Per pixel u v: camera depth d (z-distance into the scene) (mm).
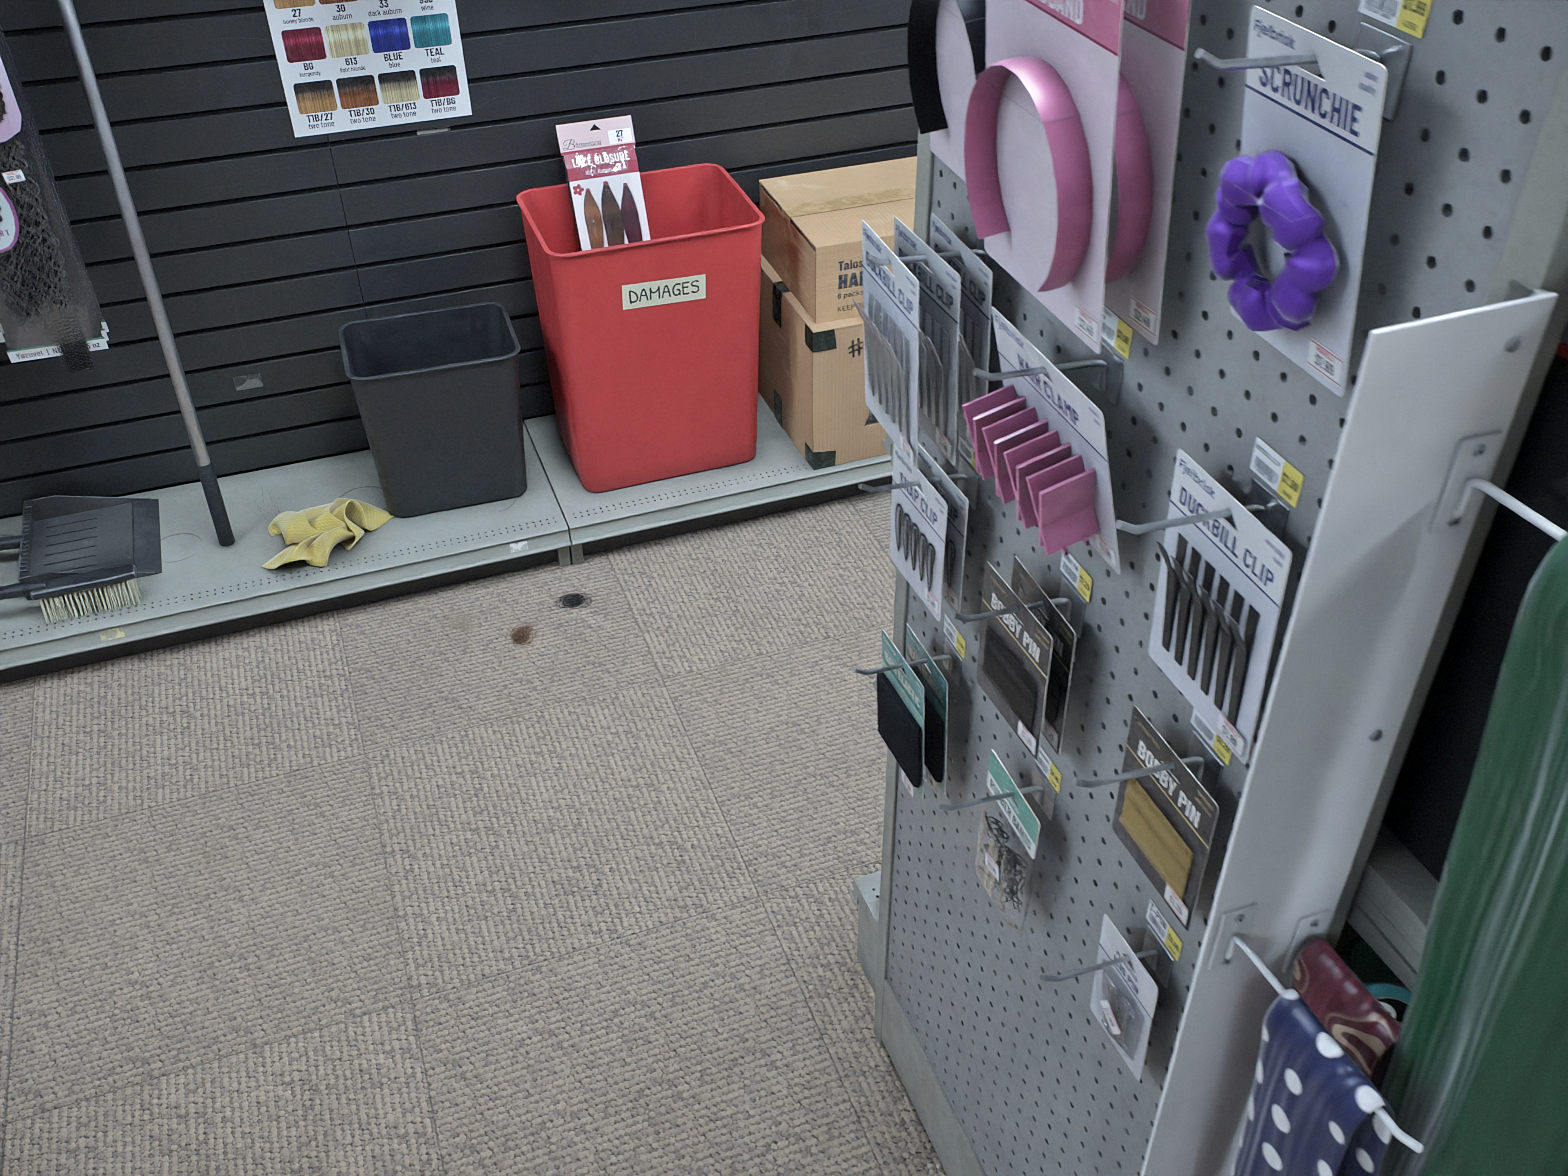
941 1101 1680
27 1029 1923
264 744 2337
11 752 2329
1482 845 684
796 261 2636
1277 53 675
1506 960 664
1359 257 663
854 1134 1791
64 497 2644
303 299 2617
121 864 2143
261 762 2305
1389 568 671
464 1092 1841
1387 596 684
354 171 2515
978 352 1085
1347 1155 778
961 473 1220
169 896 2095
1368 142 632
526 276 2754
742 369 2652
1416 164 659
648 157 2688
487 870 2126
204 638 2537
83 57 2170
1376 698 732
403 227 2604
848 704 2400
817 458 2755
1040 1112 1390
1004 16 838
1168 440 906
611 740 2337
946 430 1120
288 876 2121
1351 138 642
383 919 2058
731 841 2166
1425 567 681
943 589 1252
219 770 2292
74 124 2321
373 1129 1803
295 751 2324
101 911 2075
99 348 2346
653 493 2714
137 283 2500
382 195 2557
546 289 2524
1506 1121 692
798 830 2182
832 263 2543
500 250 2693
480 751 2320
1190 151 818
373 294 2658
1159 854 985
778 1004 1940
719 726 2361
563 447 2841
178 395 2441
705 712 2387
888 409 1143
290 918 2061
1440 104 638
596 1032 1908
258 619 2553
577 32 2509
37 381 2539
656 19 2544
